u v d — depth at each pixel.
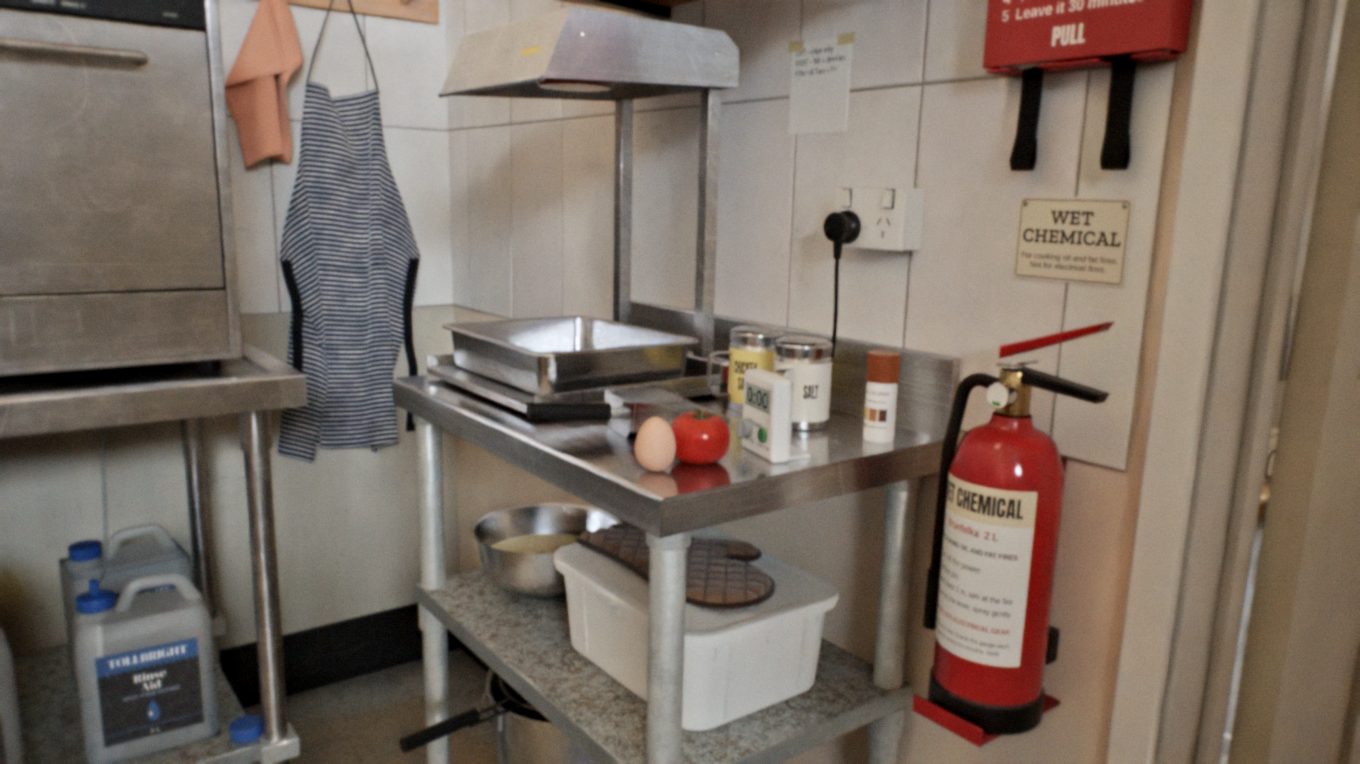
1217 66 0.871
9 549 1.861
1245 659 1.069
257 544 1.496
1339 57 0.939
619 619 1.178
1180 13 0.879
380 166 2.110
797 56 1.304
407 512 2.353
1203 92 0.883
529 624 1.370
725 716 1.112
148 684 1.492
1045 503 0.968
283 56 1.935
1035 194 1.041
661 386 1.292
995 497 0.969
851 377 1.266
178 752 1.526
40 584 1.904
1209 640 1.017
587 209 1.780
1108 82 0.963
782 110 1.341
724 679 1.098
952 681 1.030
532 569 1.386
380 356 2.169
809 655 1.182
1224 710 1.078
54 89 1.287
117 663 1.461
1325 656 1.232
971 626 1.004
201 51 1.384
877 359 1.106
